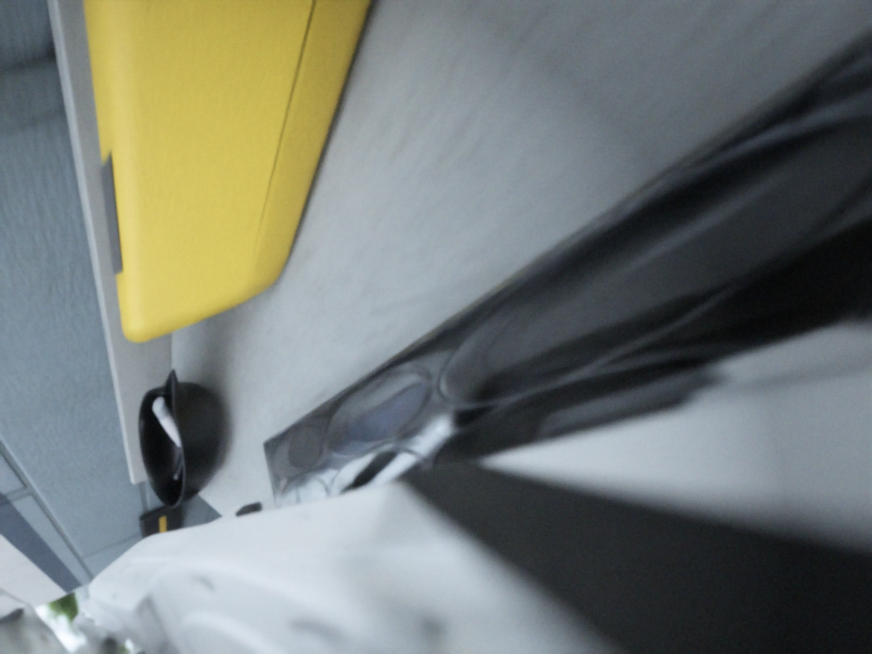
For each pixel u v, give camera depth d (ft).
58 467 1.119
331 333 0.468
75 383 0.903
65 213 0.678
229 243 0.443
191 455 0.686
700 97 0.284
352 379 0.460
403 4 0.378
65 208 0.675
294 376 0.540
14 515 1.224
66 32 0.555
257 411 0.650
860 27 0.260
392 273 0.400
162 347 0.886
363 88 0.405
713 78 0.281
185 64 0.367
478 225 0.348
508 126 0.333
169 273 0.459
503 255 0.340
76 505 1.340
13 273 0.698
